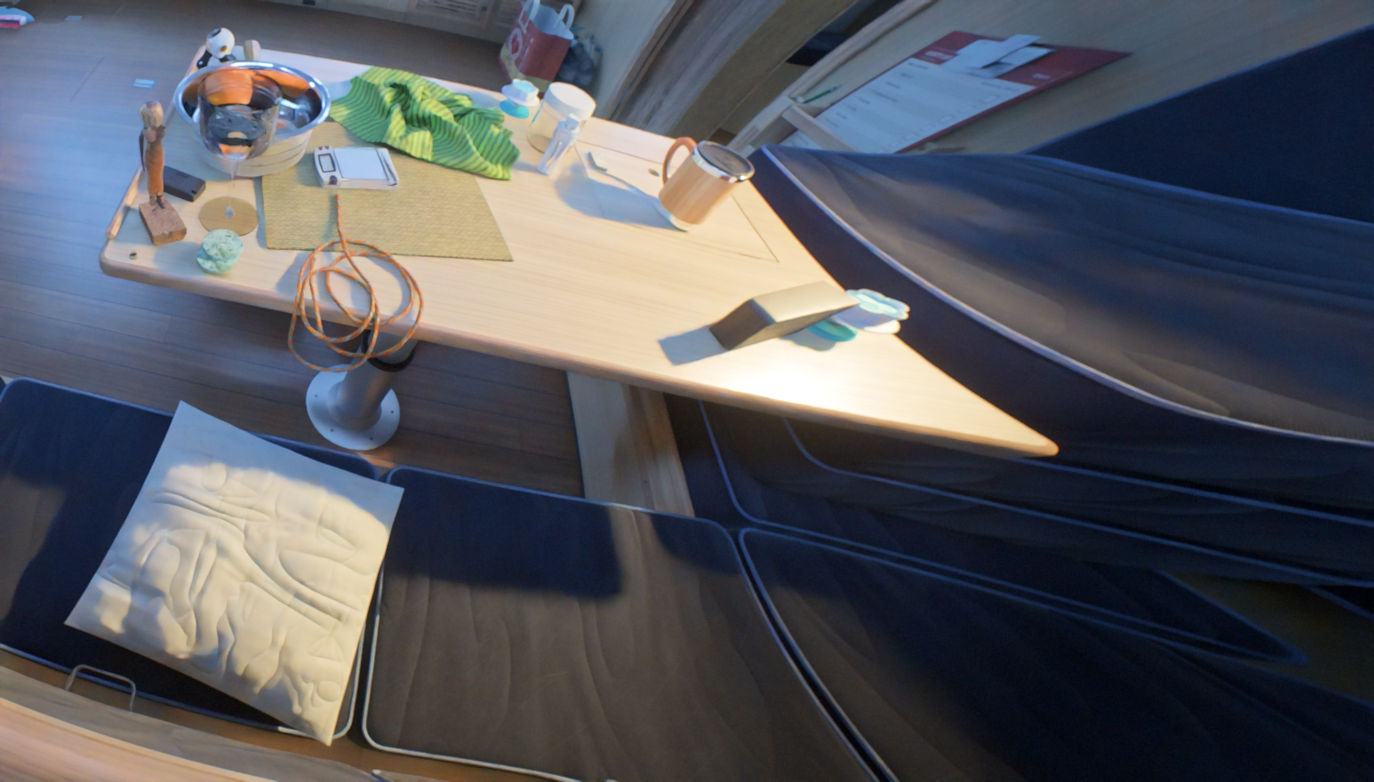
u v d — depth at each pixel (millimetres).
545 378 1359
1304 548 560
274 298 601
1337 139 686
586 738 529
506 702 562
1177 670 604
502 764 525
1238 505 536
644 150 803
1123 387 495
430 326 572
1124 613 638
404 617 645
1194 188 718
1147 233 619
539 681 573
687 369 526
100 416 837
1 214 1775
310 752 622
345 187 705
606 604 623
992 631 606
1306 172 688
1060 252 604
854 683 564
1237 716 584
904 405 490
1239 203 666
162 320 1496
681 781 505
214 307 1522
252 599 577
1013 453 470
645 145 813
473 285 607
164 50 2493
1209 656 621
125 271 632
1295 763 567
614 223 680
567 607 627
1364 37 703
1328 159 684
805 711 545
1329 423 474
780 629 602
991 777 528
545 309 584
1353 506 514
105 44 2548
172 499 661
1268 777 558
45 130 2078
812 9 1468
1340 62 703
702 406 818
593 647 591
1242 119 719
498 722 550
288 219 669
